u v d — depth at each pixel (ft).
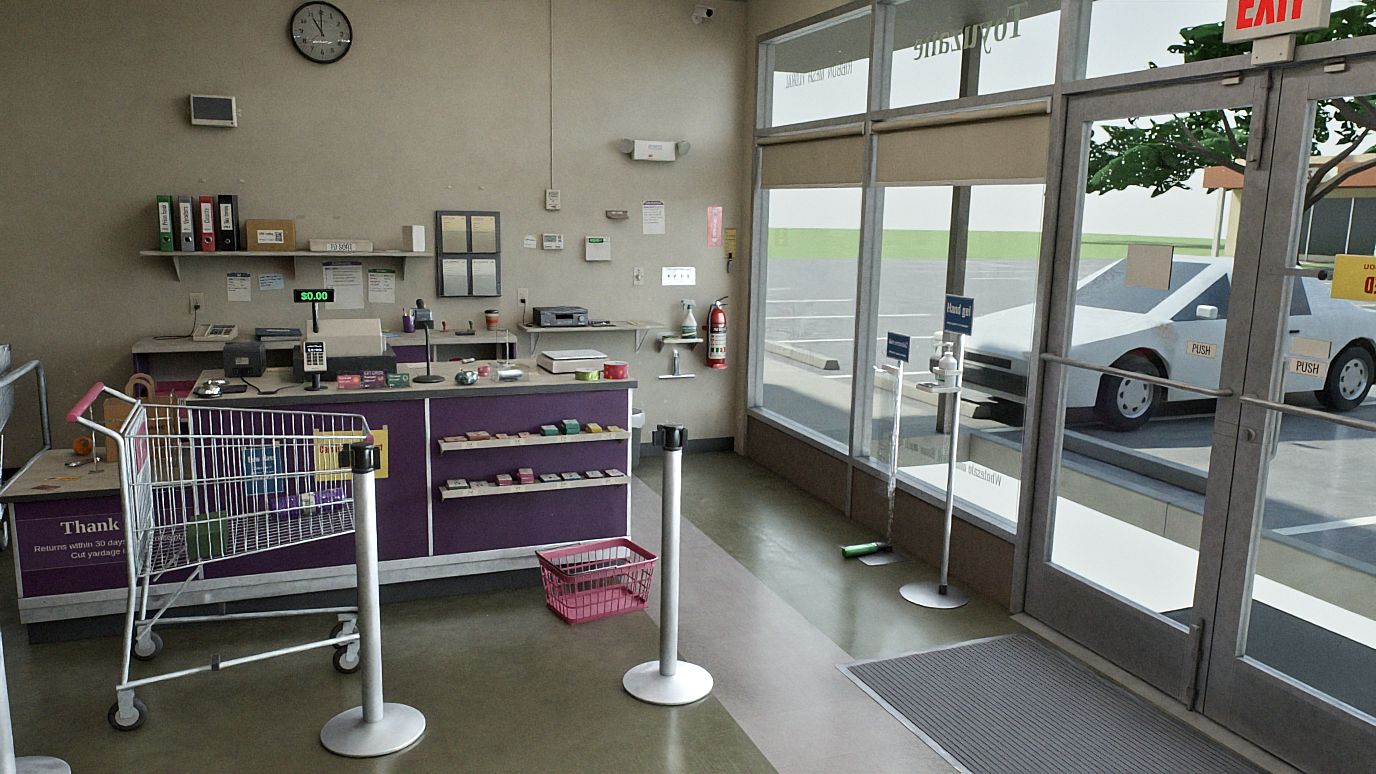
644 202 20.944
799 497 19.152
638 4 20.166
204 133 17.782
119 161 17.387
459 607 13.600
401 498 13.400
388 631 12.794
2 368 16.342
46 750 9.889
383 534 13.399
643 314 21.382
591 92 20.138
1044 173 12.982
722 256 21.804
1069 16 12.314
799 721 10.774
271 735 10.257
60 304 17.448
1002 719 10.874
